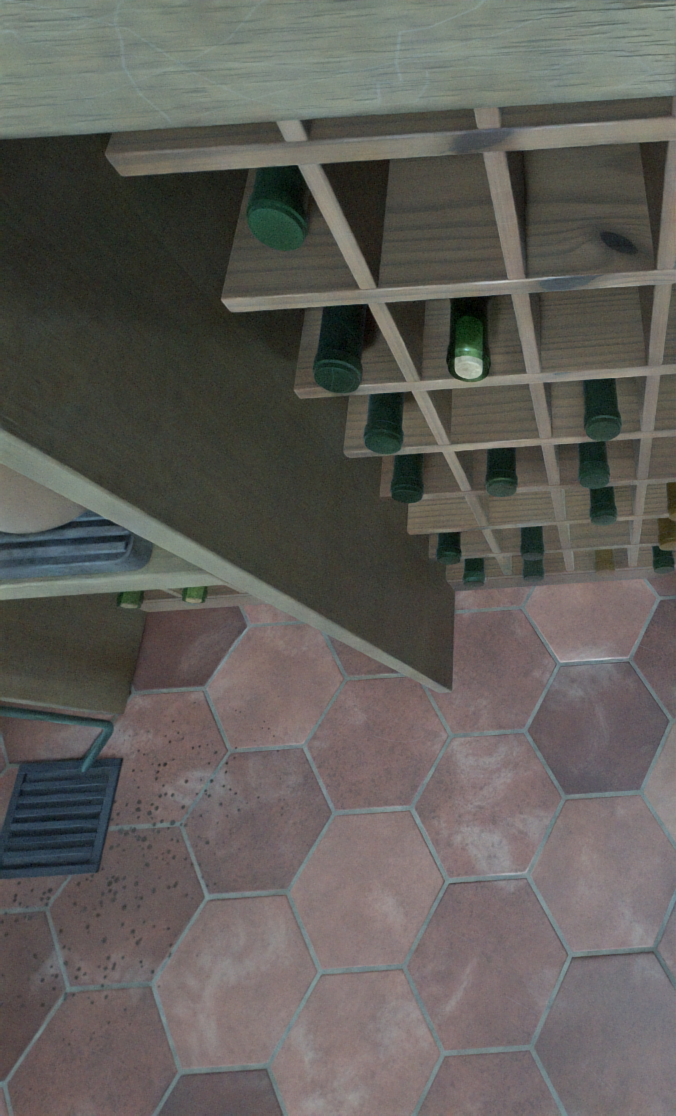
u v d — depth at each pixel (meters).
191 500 0.339
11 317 0.238
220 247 0.383
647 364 0.467
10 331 0.238
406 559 0.720
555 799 0.842
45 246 0.256
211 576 0.389
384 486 0.645
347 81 0.117
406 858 0.819
